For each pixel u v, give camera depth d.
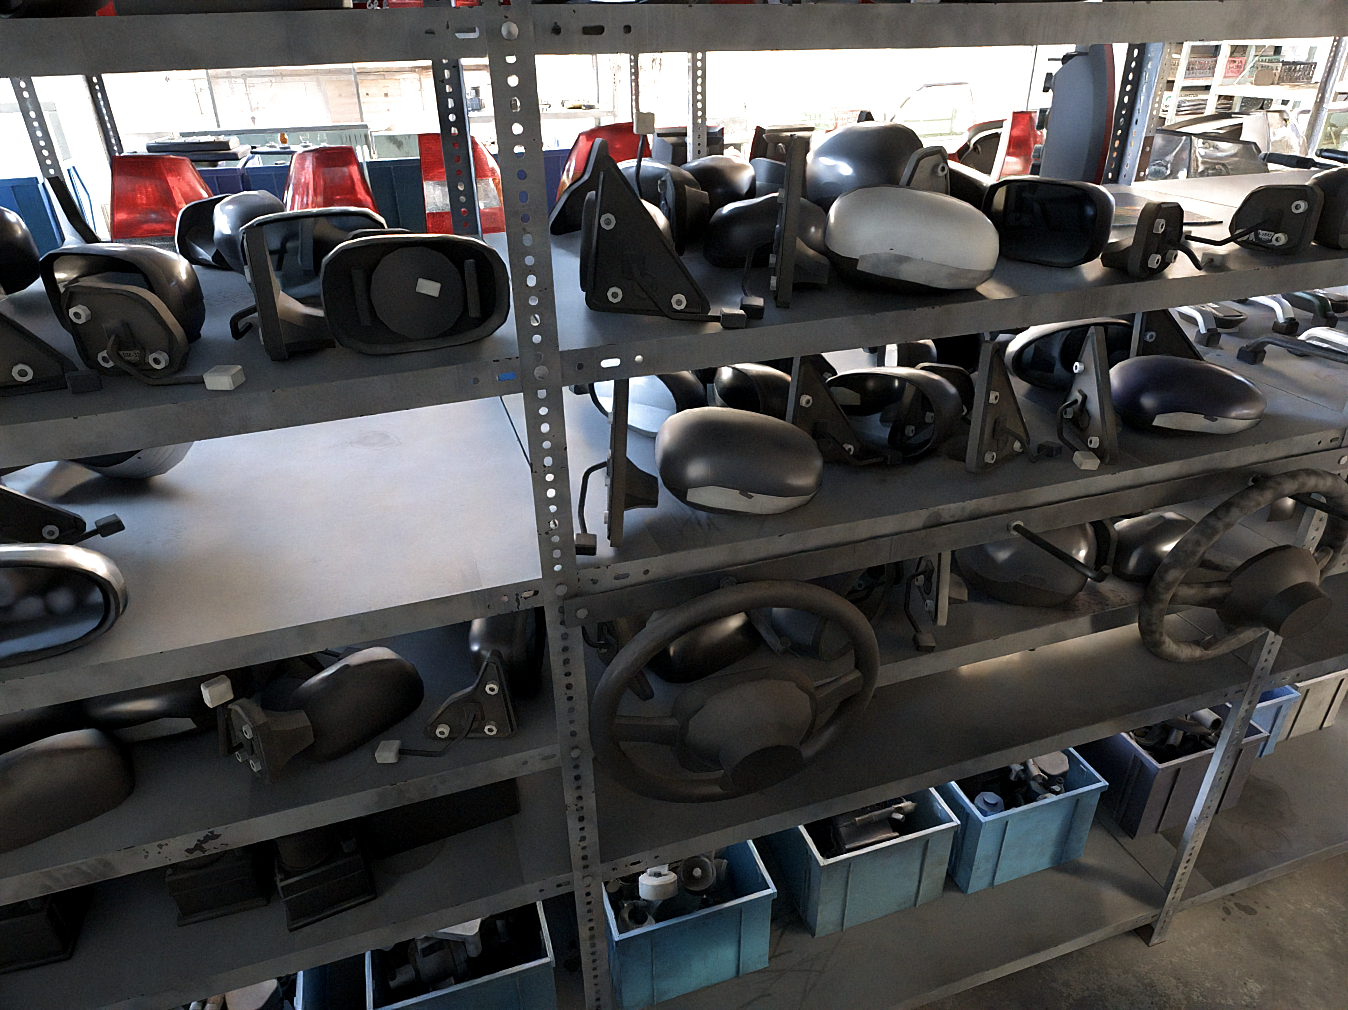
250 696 1.184
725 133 7.562
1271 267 1.131
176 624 0.930
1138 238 1.058
